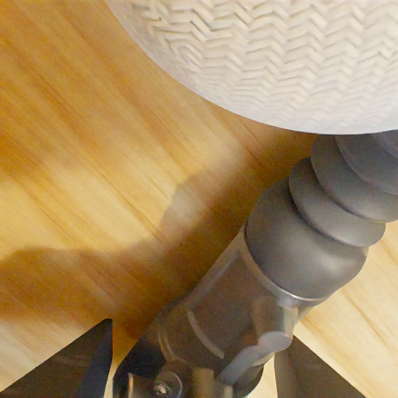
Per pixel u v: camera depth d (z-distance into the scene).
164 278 0.203
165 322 0.195
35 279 0.205
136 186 0.184
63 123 0.173
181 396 0.186
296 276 0.167
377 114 0.096
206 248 0.195
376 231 0.166
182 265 0.199
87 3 0.155
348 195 0.158
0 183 0.185
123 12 0.096
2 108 0.172
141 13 0.093
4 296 0.209
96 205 0.188
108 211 0.189
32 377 0.182
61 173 0.182
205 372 0.187
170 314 0.196
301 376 0.187
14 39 0.161
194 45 0.091
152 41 0.096
